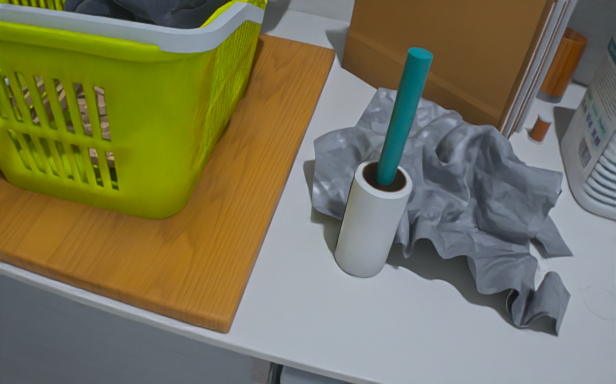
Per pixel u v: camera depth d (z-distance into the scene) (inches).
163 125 14.31
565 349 16.65
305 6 35.10
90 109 14.00
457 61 23.97
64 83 13.41
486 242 19.99
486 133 19.70
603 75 22.65
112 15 18.30
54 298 22.14
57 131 14.97
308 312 16.56
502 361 16.02
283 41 29.51
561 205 22.84
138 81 12.94
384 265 18.57
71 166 16.14
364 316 16.74
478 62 23.11
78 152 19.52
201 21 17.21
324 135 20.72
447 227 20.15
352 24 27.81
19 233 16.13
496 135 19.21
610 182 21.41
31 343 26.15
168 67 12.80
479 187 19.99
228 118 22.42
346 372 15.08
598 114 22.29
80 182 16.71
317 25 33.92
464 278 18.60
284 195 20.66
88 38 11.74
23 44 12.58
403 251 17.55
